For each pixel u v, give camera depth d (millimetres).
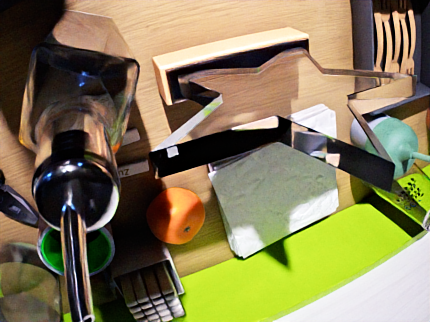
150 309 379
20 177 346
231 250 520
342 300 455
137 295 372
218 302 467
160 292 375
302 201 476
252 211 451
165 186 422
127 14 309
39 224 353
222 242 505
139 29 321
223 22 347
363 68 412
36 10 271
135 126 370
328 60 416
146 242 424
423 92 463
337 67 426
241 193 429
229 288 484
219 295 476
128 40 323
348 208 573
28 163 343
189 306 467
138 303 376
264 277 490
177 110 379
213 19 342
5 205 337
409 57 450
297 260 505
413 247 499
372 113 432
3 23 261
